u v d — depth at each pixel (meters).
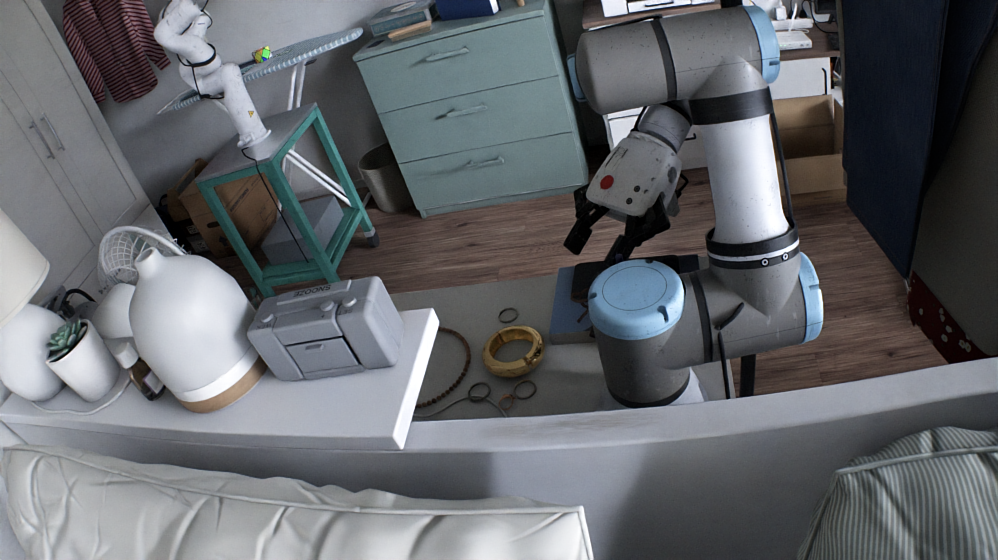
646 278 0.533
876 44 0.519
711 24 0.445
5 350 0.548
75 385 0.545
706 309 0.506
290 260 2.213
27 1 1.936
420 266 2.343
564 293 0.829
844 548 0.254
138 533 0.373
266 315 0.473
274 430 0.463
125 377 0.586
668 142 0.727
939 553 0.229
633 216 0.708
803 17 2.067
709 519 0.454
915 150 0.505
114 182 2.452
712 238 0.530
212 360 0.469
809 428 0.359
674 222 2.112
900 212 0.570
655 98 0.480
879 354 1.398
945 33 0.442
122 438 0.544
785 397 0.376
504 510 0.304
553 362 0.764
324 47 2.223
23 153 1.930
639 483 0.425
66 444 0.611
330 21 2.488
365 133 2.856
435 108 2.244
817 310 0.485
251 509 0.353
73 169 2.192
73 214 2.192
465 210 2.579
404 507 0.330
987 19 0.390
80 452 0.451
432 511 0.317
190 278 0.463
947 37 0.442
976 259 0.544
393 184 2.646
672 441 0.384
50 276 2.041
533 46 2.027
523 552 0.293
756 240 0.484
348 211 2.408
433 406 0.761
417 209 2.571
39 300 1.972
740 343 0.506
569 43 2.422
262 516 0.345
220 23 2.535
